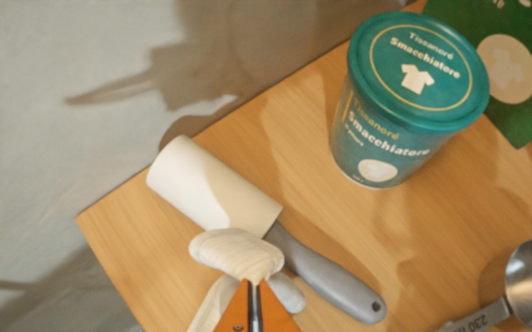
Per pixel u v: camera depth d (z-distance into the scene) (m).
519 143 0.379
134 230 0.332
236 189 0.292
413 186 0.364
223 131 0.378
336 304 0.296
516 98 0.355
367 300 0.296
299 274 0.300
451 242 0.342
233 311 0.142
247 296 0.157
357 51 0.265
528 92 0.338
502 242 0.344
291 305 0.258
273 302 0.149
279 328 0.128
